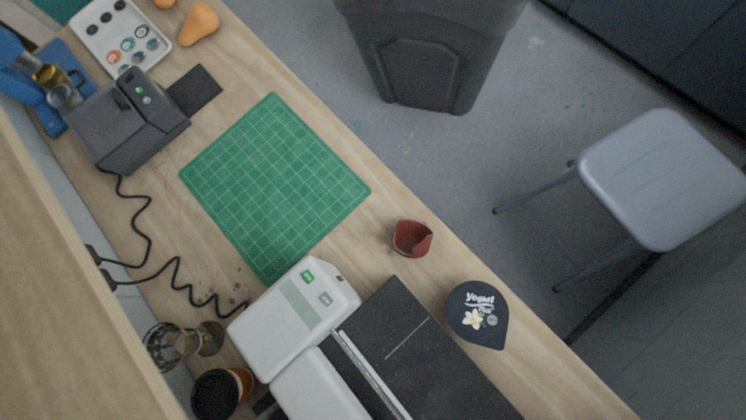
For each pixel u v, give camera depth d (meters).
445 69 1.276
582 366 0.623
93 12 1.000
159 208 0.817
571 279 1.272
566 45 1.693
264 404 0.612
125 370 0.315
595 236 1.460
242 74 0.881
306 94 0.841
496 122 1.644
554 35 1.715
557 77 1.659
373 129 1.721
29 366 0.328
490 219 1.535
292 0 1.991
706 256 1.091
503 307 0.608
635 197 0.892
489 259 1.493
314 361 0.527
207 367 0.710
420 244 0.645
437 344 0.598
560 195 1.520
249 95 0.863
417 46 1.176
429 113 1.702
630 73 1.616
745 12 1.128
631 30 1.446
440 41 1.132
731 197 0.862
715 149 0.896
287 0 1.996
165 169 0.842
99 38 0.972
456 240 0.707
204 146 0.843
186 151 0.846
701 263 1.079
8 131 0.411
